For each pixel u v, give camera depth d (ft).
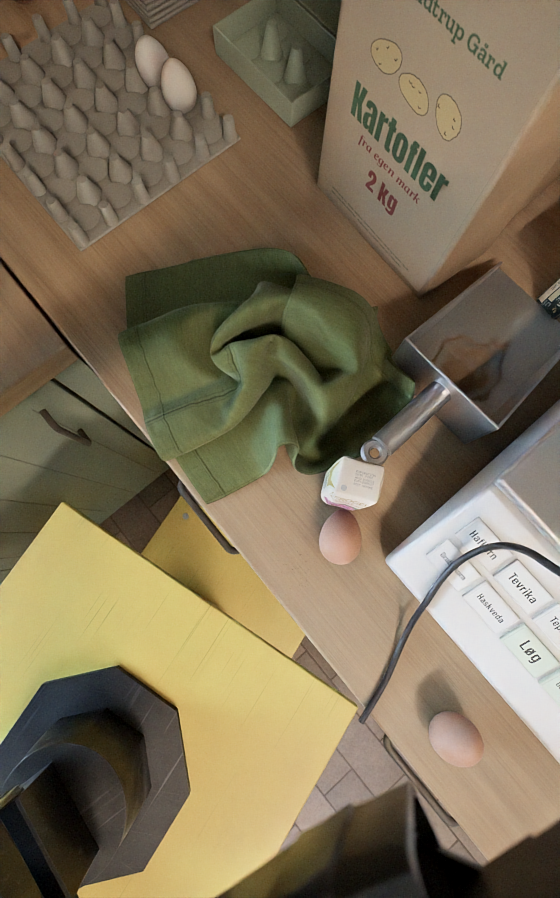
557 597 1.274
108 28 1.959
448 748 1.291
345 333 1.452
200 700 1.653
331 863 0.249
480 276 1.745
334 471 1.291
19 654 1.683
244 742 1.626
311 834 0.317
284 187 1.821
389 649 1.480
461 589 1.348
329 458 1.578
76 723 1.518
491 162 1.112
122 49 1.937
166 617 1.709
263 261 1.716
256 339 1.457
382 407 1.614
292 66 1.839
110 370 1.666
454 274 1.734
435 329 1.691
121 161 1.746
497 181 1.142
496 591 1.327
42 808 1.237
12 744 1.597
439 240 1.430
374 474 1.254
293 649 4.200
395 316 1.711
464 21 0.960
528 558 1.289
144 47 1.729
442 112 1.139
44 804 1.252
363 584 1.520
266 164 1.842
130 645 1.690
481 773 1.409
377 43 1.172
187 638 1.695
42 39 1.926
